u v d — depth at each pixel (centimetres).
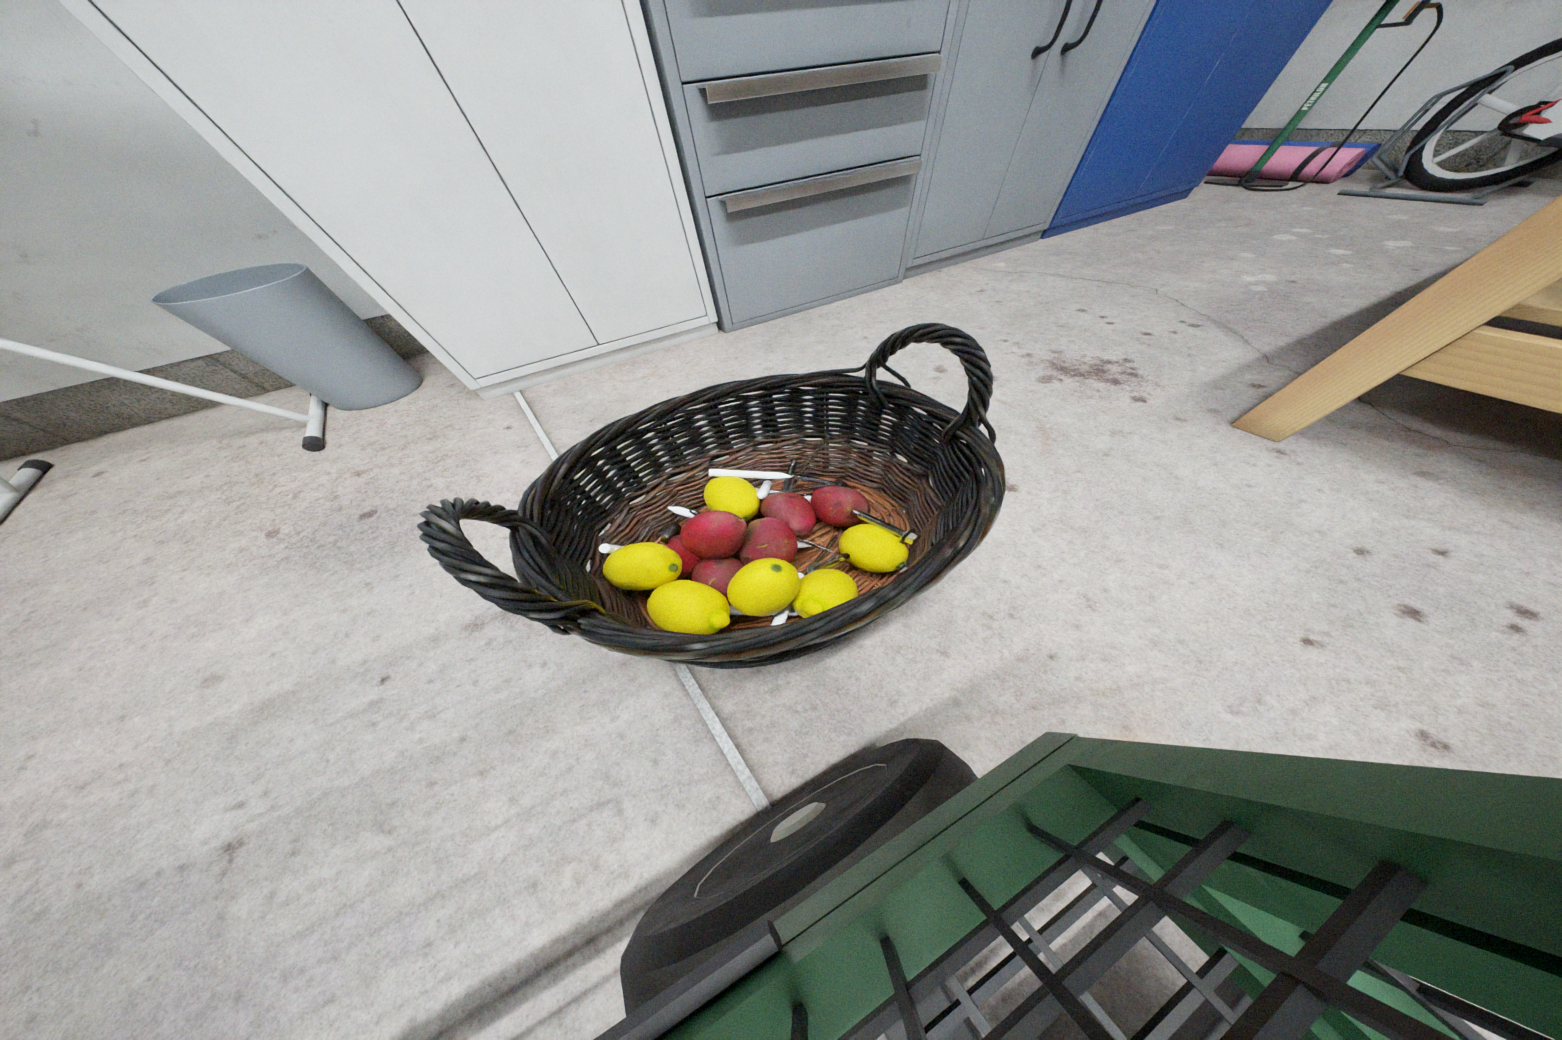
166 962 33.3
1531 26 123.3
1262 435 63.7
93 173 68.5
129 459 86.9
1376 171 155.6
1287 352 79.1
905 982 9.7
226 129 49.5
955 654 45.0
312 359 80.5
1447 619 43.4
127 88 64.1
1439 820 5.8
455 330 77.5
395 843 37.5
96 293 78.5
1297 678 40.7
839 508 51.6
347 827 38.7
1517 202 122.4
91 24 41.4
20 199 67.4
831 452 58.7
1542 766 34.7
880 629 47.7
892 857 14.3
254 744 44.6
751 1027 10.6
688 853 35.3
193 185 73.9
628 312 89.9
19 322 77.1
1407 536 50.3
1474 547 48.6
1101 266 115.0
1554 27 121.1
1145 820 11.9
